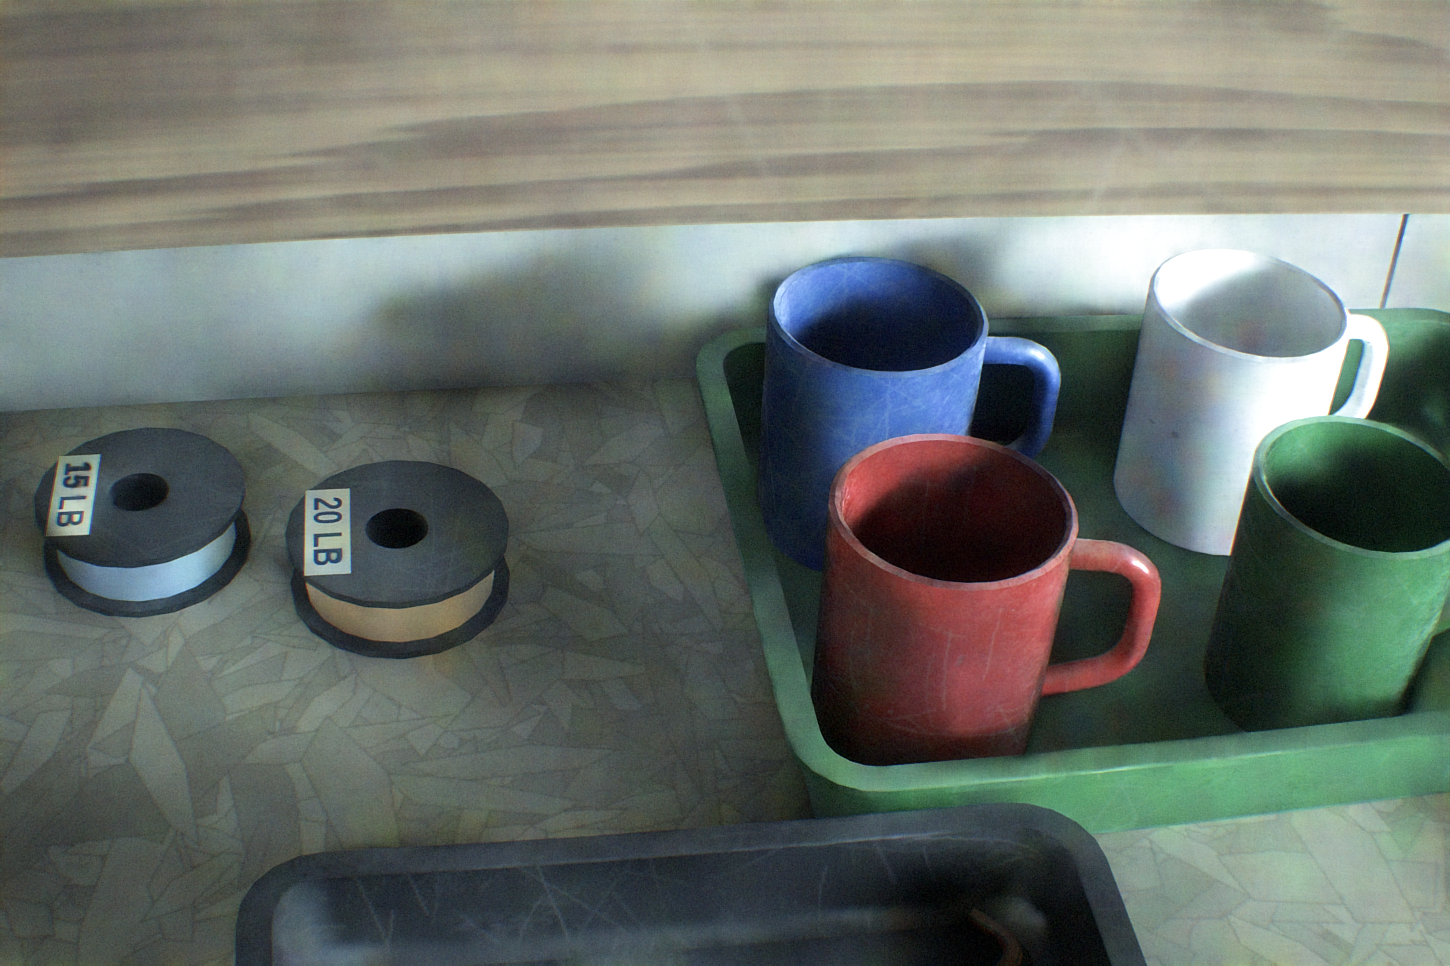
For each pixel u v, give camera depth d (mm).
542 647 736
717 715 714
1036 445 789
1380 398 883
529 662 729
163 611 735
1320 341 790
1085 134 282
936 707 654
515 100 264
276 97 258
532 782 682
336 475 765
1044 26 270
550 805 674
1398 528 721
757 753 700
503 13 256
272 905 585
